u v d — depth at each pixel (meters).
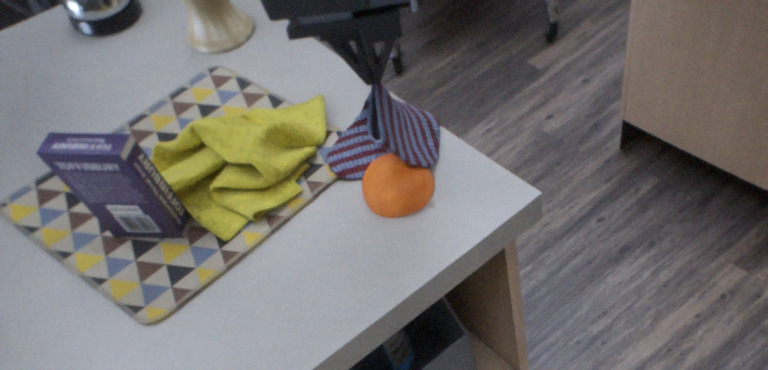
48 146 0.569
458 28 2.392
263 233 0.625
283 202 0.638
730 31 1.464
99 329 0.591
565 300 1.680
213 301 0.592
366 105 0.680
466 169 0.639
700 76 1.585
